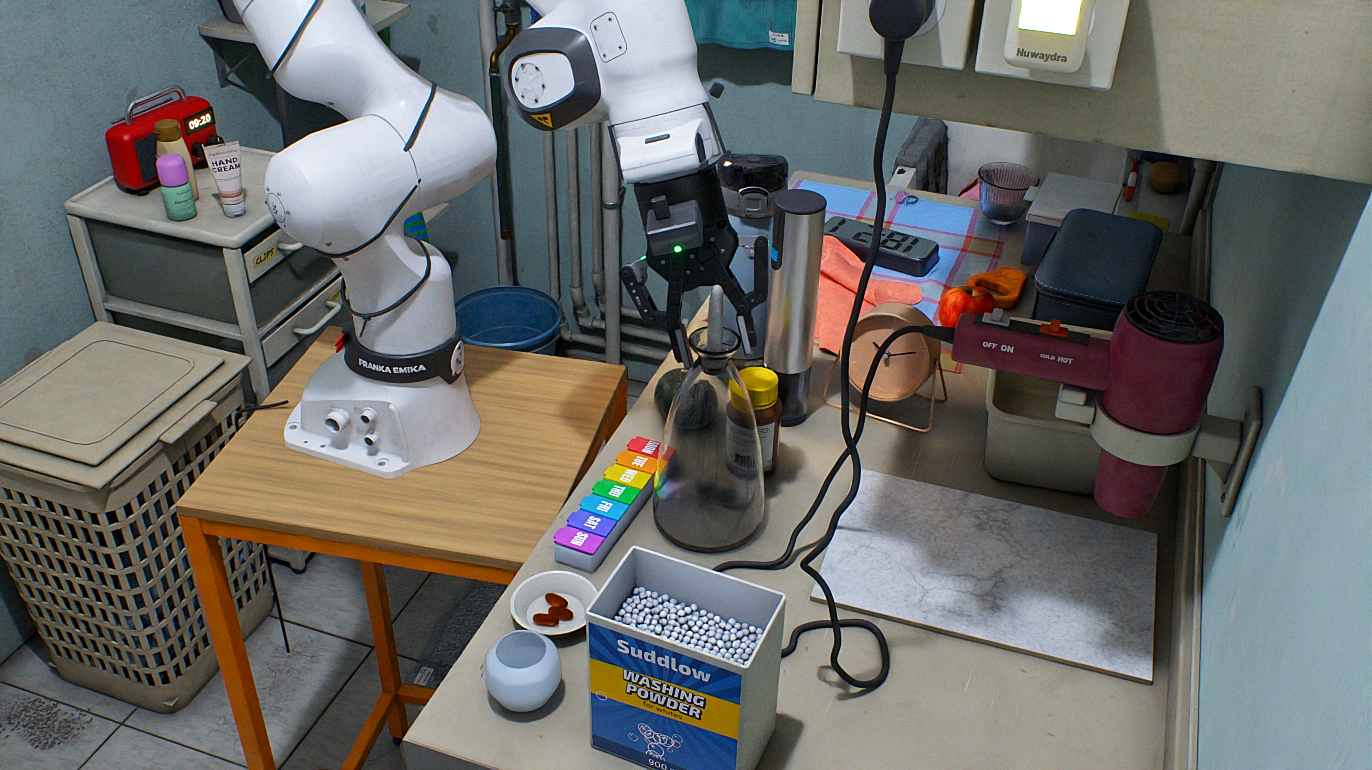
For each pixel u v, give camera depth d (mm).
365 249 1237
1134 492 1050
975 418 1382
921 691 1054
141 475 1872
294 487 1367
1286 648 741
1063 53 728
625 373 1577
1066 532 1215
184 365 2017
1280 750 702
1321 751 621
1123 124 809
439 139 1253
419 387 1361
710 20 2332
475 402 1506
